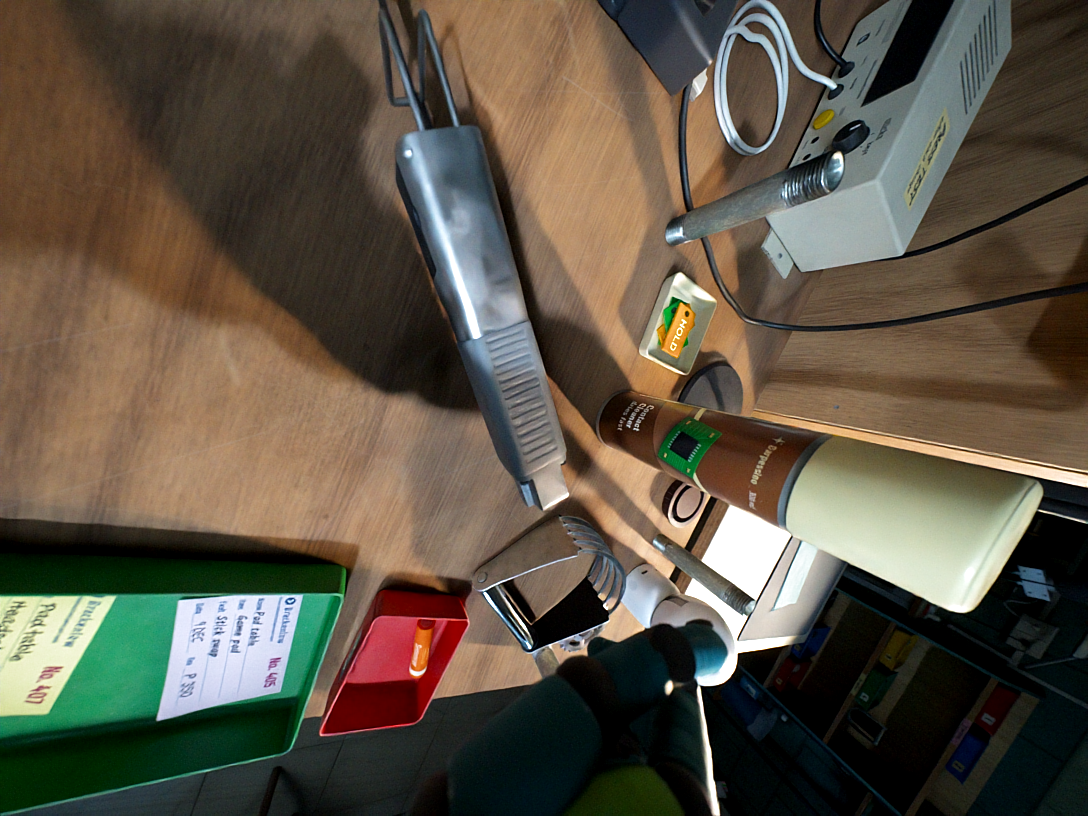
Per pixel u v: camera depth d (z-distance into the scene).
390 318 0.176
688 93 0.208
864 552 0.117
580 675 0.085
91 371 0.133
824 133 0.257
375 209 0.160
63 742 0.161
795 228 0.277
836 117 0.253
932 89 0.213
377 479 0.197
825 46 0.251
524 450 0.167
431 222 0.123
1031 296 0.177
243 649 0.188
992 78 0.245
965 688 1.457
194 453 0.155
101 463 0.142
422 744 1.303
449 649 0.234
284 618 0.194
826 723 1.700
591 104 0.192
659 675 0.091
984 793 1.352
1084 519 0.159
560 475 0.184
